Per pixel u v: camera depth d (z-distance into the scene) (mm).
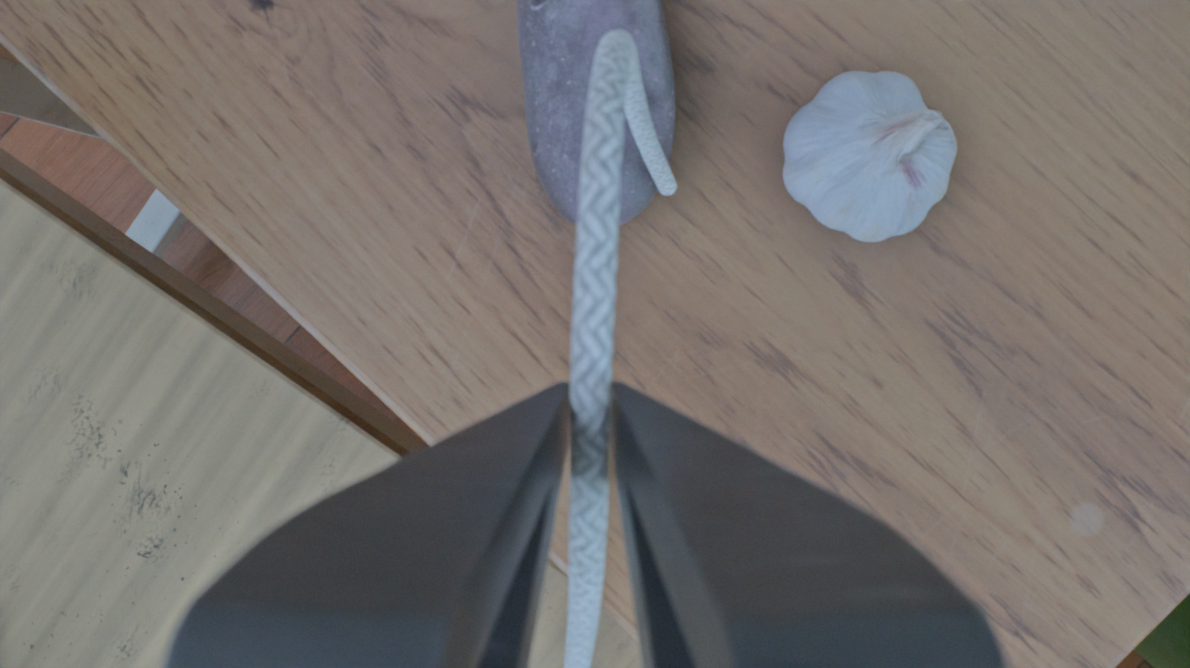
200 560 391
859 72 296
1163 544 333
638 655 392
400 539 85
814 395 331
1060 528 333
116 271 385
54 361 387
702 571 81
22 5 325
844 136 286
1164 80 325
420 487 98
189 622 71
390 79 326
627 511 129
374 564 80
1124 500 332
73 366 387
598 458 137
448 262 329
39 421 388
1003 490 332
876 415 331
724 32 325
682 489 99
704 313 329
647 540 123
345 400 417
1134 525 333
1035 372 330
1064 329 330
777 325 330
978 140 326
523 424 121
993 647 71
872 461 332
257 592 74
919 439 331
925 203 296
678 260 329
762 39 325
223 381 387
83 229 393
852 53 325
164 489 389
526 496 107
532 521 113
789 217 328
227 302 1129
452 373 330
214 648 70
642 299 329
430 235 328
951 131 296
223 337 387
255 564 79
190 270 1127
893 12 324
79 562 391
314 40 325
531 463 109
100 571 391
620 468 135
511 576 100
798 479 101
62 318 386
